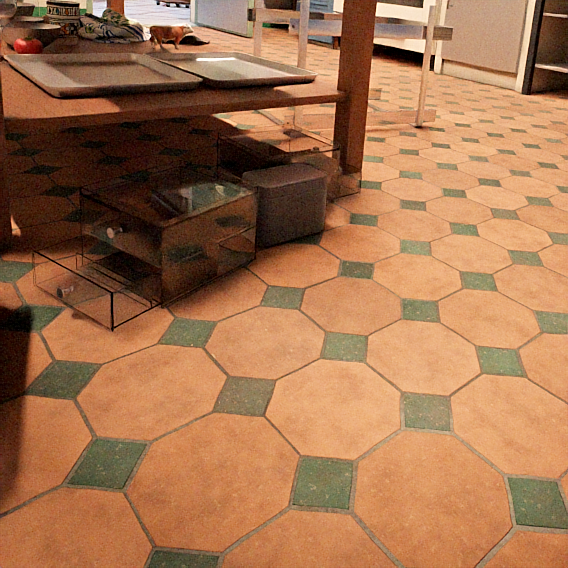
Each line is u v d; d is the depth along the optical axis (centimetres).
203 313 73.9
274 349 68.1
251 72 140.6
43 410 55.6
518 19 270.9
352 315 76.7
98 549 43.1
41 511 45.6
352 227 104.5
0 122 80.7
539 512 49.9
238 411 58.0
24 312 70.5
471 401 62.7
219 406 58.4
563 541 47.4
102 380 60.4
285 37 424.2
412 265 92.3
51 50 146.4
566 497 51.6
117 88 104.1
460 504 49.9
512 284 89.3
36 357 62.8
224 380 62.2
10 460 49.8
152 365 63.4
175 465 51.0
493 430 58.8
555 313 82.2
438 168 144.6
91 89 100.9
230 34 407.7
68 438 52.7
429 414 60.1
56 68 123.1
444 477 52.5
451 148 164.5
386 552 45.0
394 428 57.7
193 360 64.8
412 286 85.8
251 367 64.6
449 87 271.2
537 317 80.7
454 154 158.6
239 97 112.9
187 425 55.5
